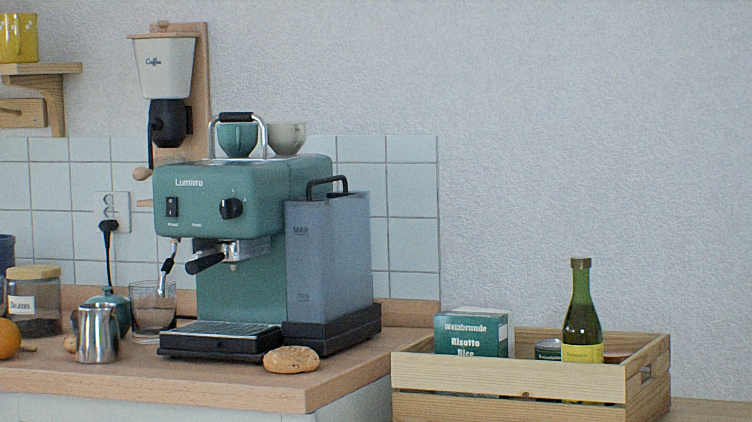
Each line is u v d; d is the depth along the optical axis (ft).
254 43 9.559
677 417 8.182
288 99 9.501
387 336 8.968
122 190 10.058
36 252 10.395
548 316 8.944
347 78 9.320
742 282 8.458
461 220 9.108
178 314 9.924
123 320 9.040
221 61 9.669
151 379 7.962
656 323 8.682
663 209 8.599
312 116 9.444
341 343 8.455
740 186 8.409
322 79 9.390
